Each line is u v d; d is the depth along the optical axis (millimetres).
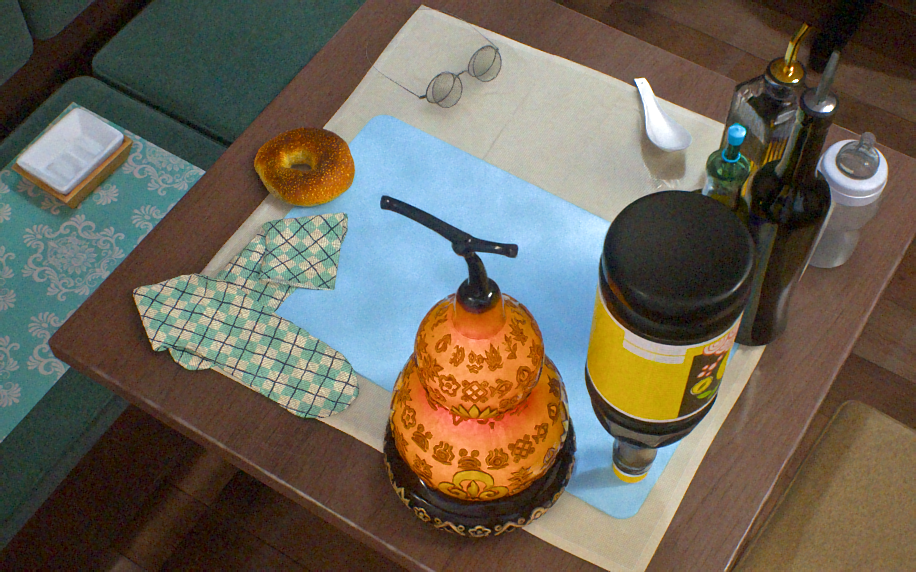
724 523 1176
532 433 1080
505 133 1422
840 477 1517
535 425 1081
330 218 1332
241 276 1314
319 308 1297
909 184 1382
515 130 1424
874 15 2555
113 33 2065
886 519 1489
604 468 1200
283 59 1878
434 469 1090
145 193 1748
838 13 2493
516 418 1074
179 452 1945
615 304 928
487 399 1014
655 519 1177
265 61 1876
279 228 1335
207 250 1343
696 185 1381
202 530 1984
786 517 1492
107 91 1853
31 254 1696
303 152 1381
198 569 1951
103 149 1760
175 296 1305
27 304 1655
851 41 2518
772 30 2534
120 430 1760
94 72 1899
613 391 1010
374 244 1338
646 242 927
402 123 1425
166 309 1294
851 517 1490
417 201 1367
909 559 1463
